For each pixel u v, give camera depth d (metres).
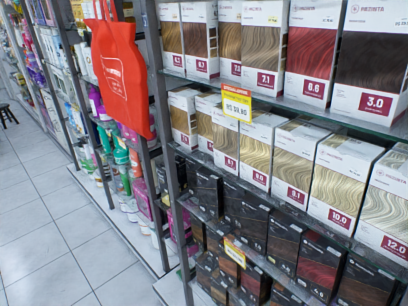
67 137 2.443
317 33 0.451
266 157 0.628
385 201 0.460
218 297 1.126
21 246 2.020
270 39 0.511
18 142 3.526
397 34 0.364
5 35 3.698
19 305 1.627
